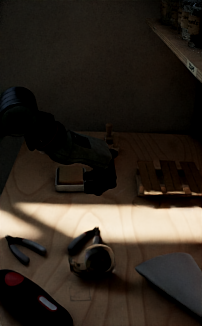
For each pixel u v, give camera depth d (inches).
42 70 63.52
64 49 62.14
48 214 44.50
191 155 59.73
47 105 66.19
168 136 65.88
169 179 49.74
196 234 42.24
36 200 46.95
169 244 40.59
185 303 31.98
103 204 46.82
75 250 39.17
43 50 62.05
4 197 47.20
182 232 42.49
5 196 47.41
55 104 66.17
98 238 40.04
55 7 59.02
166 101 66.55
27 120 27.52
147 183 48.63
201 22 33.39
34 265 36.86
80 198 47.77
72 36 61.25
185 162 54.19
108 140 61.67
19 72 63.48
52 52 62.27
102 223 43.44
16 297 29.95
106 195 48.62
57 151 30.37
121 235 41.67
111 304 32.97
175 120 68.07
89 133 65.61
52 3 58.70
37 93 65.20
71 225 42.86
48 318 28.96
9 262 36.98
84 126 68.07
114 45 62.14
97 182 35.36
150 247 40.06
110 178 33.63
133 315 31.94
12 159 70.26
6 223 42.55
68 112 66.87
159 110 67.22
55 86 64.81
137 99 66.27
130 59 63.24
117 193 49.13
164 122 68.18
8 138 68.50
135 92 65.73
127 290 34.54
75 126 68.01
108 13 59.79
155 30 47.63
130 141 63.33
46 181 51.04
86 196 48.23
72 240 40.57
